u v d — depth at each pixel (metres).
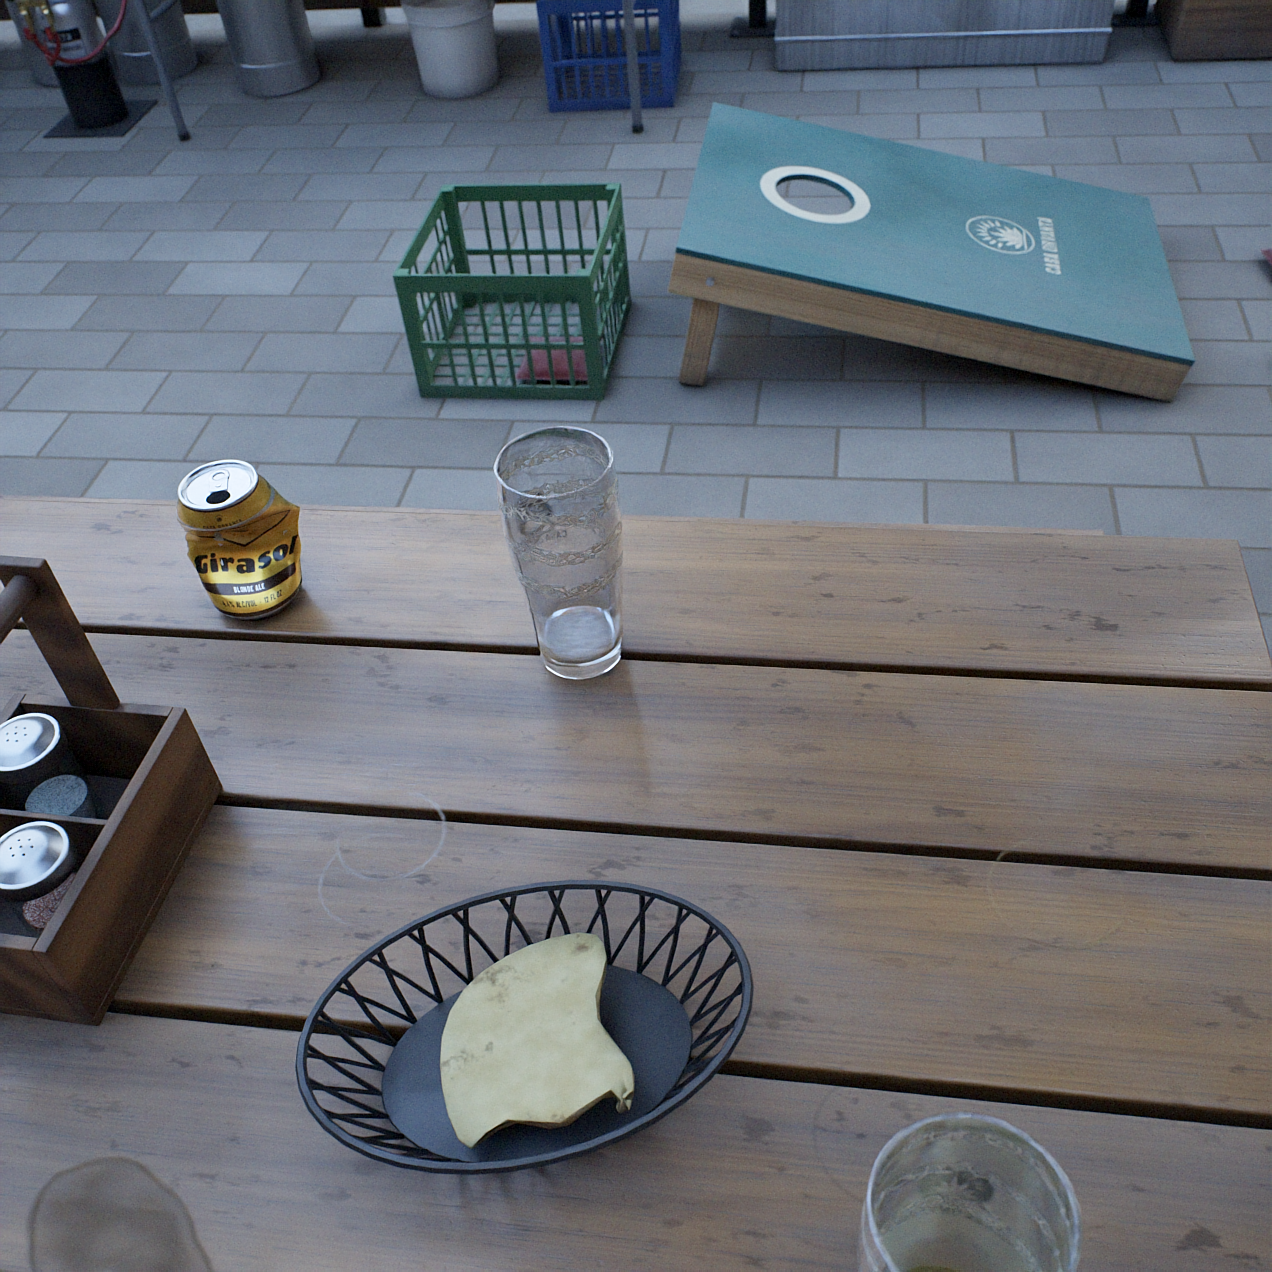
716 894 0.738
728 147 2.514
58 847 0.689
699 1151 0.633
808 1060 0.662
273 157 3.359
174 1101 0.674
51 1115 0.674
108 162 3.421
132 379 2.627
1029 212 2.522
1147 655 0.844
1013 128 3.131
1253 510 2.066
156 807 0.750
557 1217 0.615
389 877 0.765
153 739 0.790
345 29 4.009
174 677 0.902
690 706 0.844
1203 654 0.840
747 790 0.790
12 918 0.756
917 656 0.860
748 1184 0.619
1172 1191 0.601
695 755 0.814
